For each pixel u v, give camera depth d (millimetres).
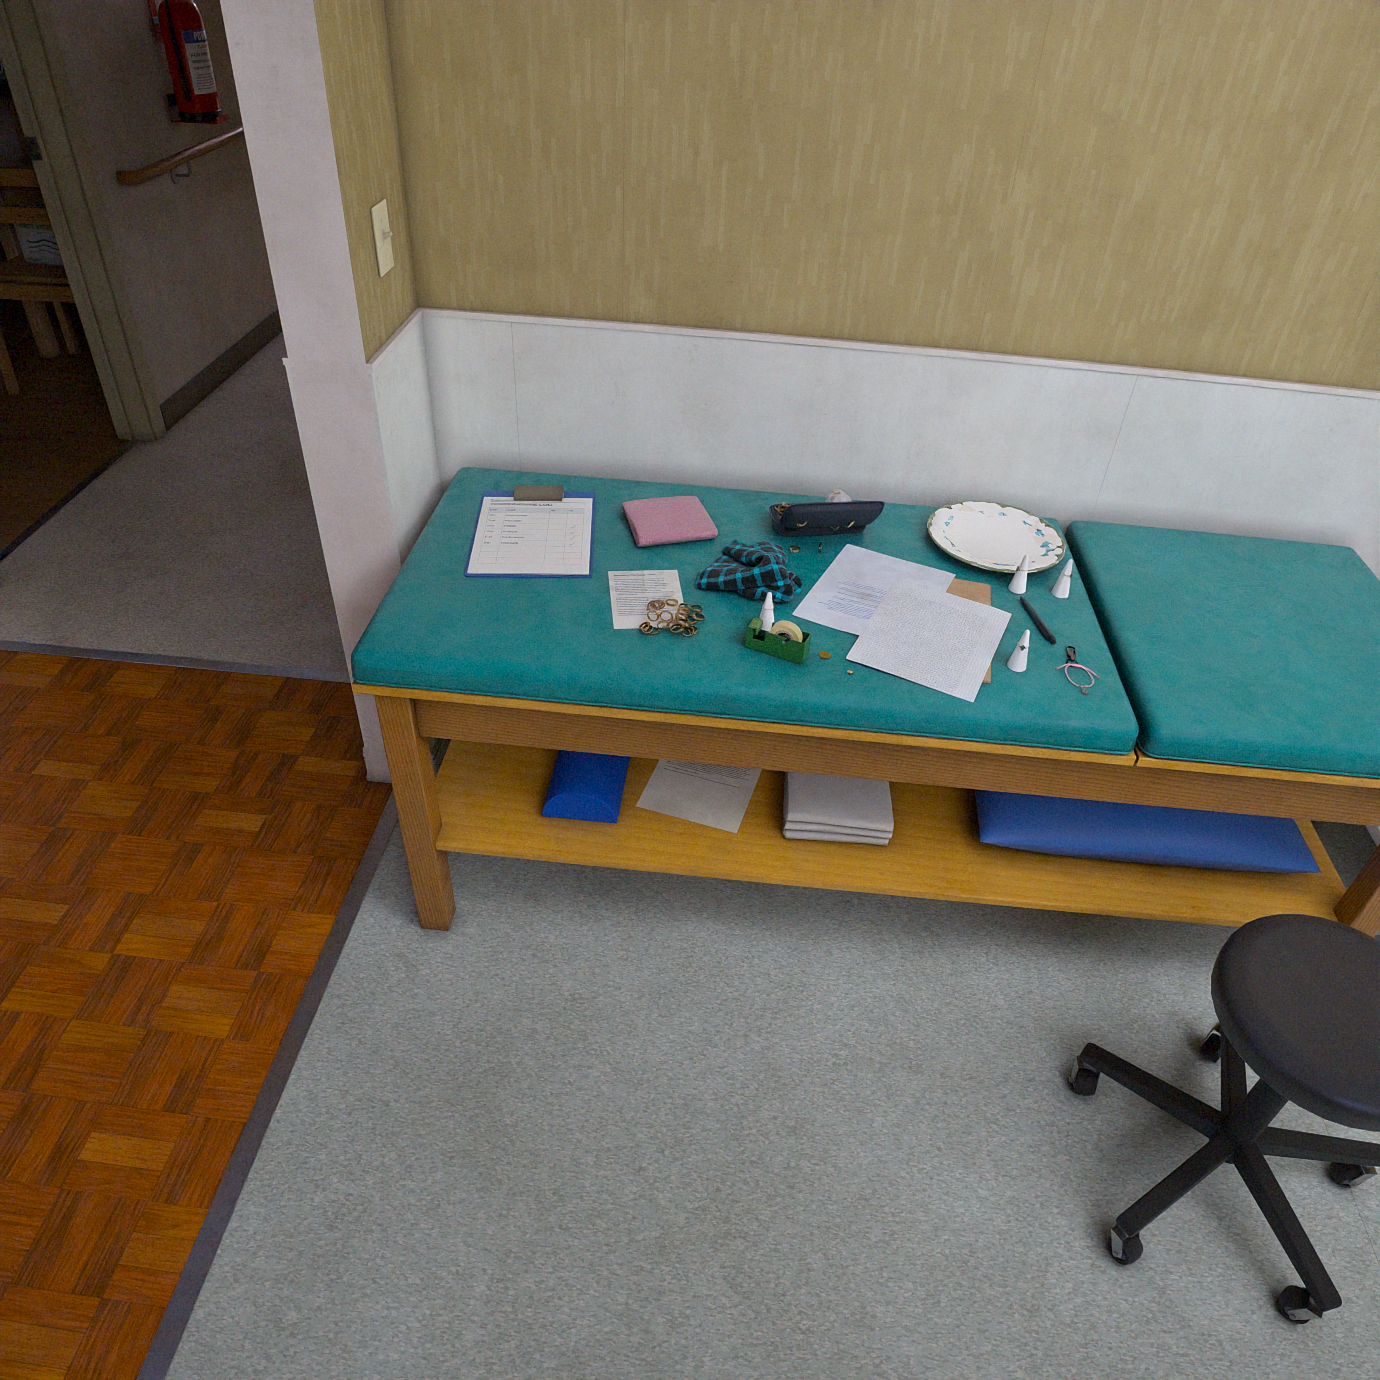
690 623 1707
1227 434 1966
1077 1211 1677
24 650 2694
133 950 1982
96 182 3176
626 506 1967
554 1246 1596
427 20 1642
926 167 1722
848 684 1604
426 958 2008
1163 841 1889
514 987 1968
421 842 1890
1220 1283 1592
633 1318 1519
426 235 1867
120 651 2711
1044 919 2162
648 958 2037
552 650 1633
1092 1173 1729
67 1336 1448
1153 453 2006
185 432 3750
